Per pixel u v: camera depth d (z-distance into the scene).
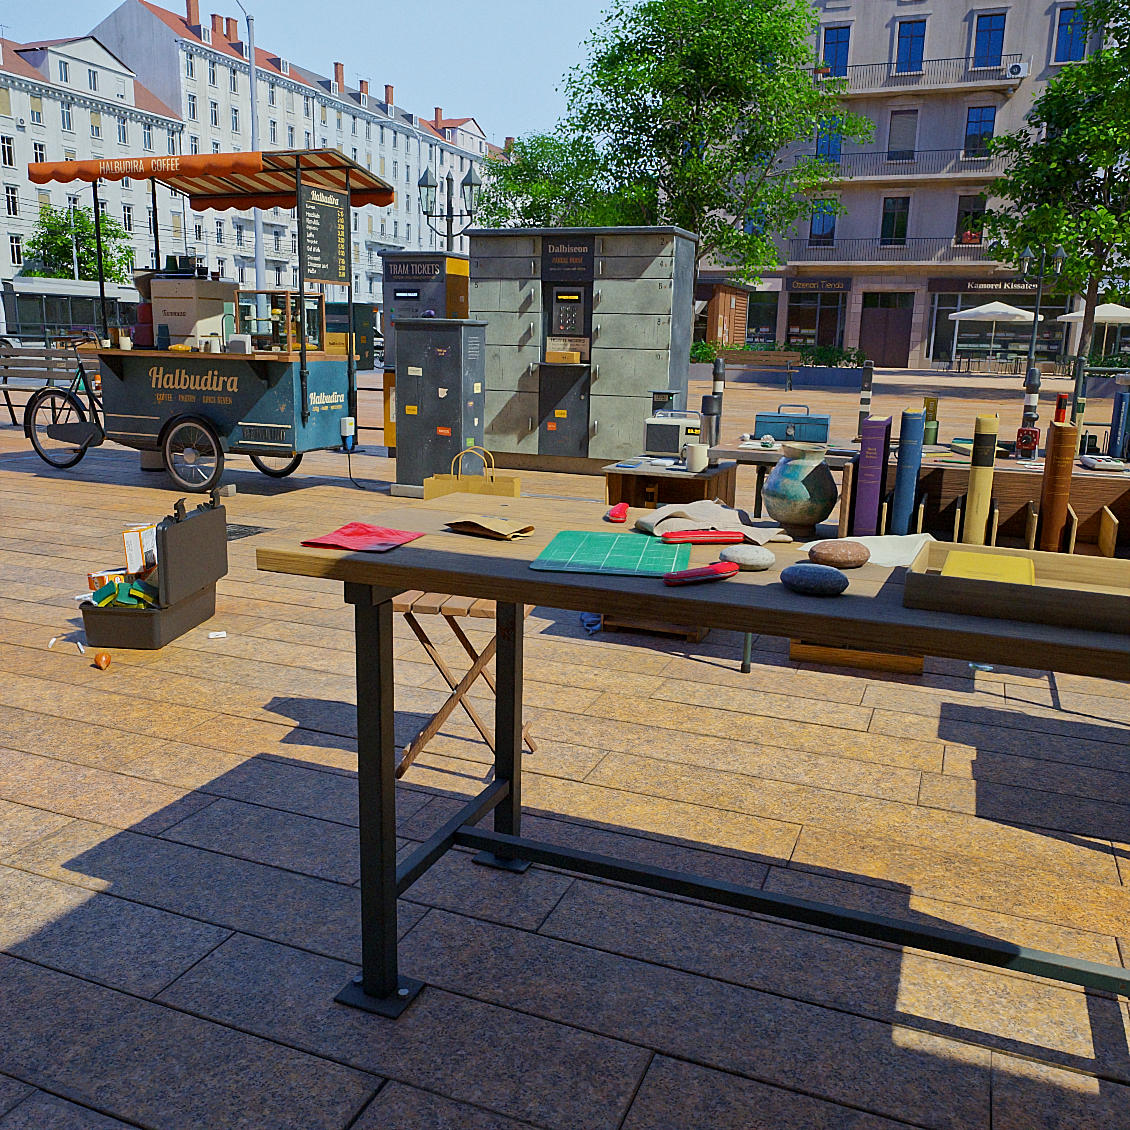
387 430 8.924
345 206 6.741
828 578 1.309
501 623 2.032
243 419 6.657
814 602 1.289
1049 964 1.519
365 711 1.579
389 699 1.592
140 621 3.457
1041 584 1.391
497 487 2.433
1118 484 1.628
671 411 3.995
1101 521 1.638
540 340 8.089
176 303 6.672
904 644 1.205
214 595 3.893
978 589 1.236
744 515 1.767
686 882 1.718
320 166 6.790
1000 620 1.226
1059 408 3.217
